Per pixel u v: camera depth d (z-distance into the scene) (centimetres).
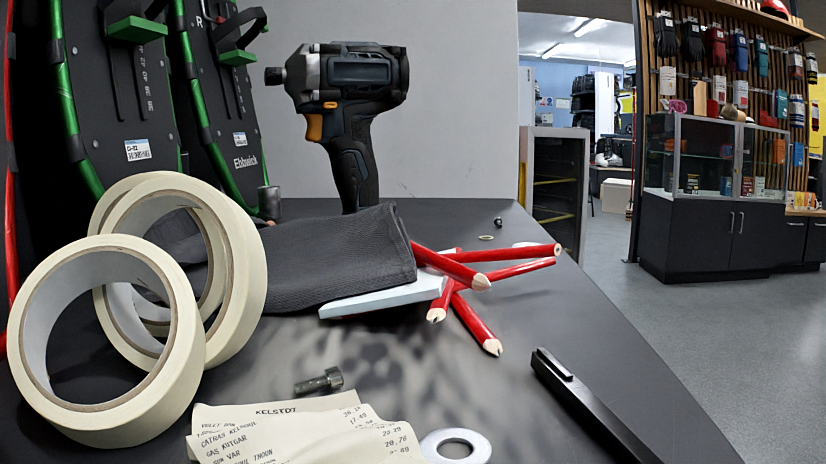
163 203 20.5
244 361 21.7
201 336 16.8
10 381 15.1
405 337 25.2
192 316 16.0
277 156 76.9
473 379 20.6
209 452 12.6
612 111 780.4
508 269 31.8
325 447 13.2
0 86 19.2
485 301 30.6
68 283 16.3
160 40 42.6
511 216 60.4
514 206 68.3
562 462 14.3
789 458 81.1
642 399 17.7
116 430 12.1
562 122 1057.4
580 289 32.3
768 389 118.0
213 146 53.6
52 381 16.4
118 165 33.8
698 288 226.4
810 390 109.0
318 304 27.5
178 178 19.5
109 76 33.1
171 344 14.9
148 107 39.6
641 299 216.6
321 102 37.3
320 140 38.6
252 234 20.2
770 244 222.8
